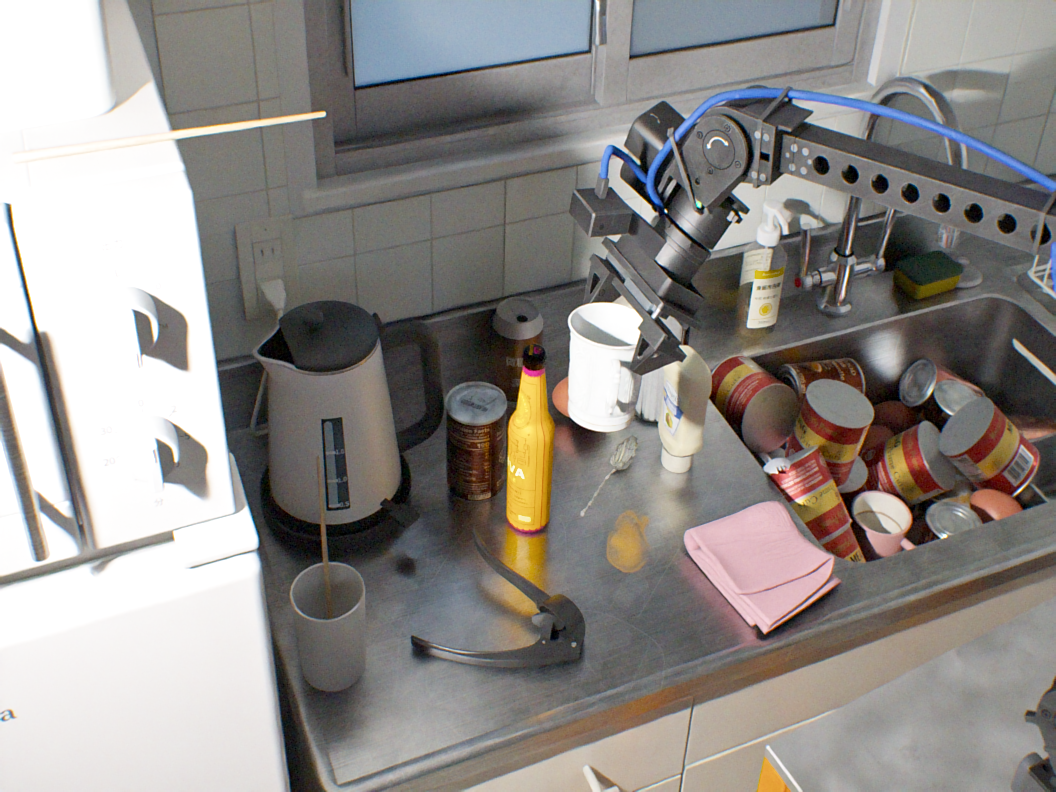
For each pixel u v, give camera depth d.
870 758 1.245
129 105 0.903
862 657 1.495
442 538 1.482
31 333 0.827
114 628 0.942
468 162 1.558
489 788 1.325
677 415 1.531
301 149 1.461
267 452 1.585
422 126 1.582
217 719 1.039
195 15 1.324
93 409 0.876
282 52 1.389
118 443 0.899
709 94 1.680
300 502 1.435
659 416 1.586
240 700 1.038
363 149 1.516
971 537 1.517
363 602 1.271
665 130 1.142
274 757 1.093
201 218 1.450
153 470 0.882
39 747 0.975
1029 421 1.839
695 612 1.409
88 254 0.813
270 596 1.401
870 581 1.456
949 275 1.902
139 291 0.837
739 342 1.802
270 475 1.465
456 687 1.318
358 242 1.553
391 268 1.594
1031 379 1.906
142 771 1.035
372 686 1.315
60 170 0.829
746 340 1.806
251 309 1.532
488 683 1.323
